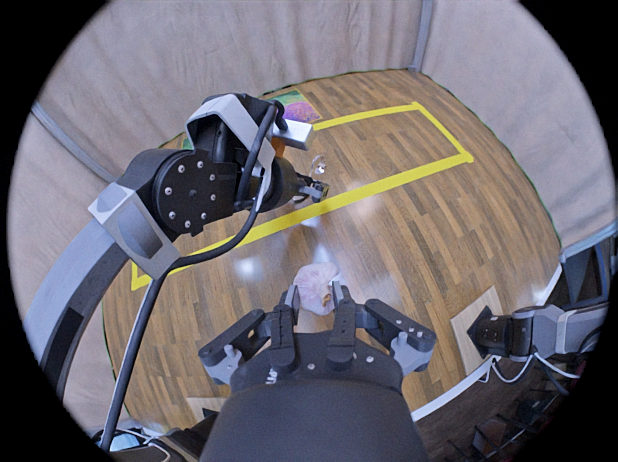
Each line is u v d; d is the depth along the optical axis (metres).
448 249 0.333
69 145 0.255
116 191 0.061
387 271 0.335
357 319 0.122
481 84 0.380
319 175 0.430
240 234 0.142
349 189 0.408
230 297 0.347
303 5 0.329
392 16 0.380
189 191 0.097
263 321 0.121
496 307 0.259
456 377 0.230
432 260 0.330
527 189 0.351
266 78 0.563
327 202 0.401
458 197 0.372
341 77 0.616
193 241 0.404
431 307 0.297
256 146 0.127
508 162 0.395
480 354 0.227
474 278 0.301
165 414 0.230
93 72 0.162
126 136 0.457
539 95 0.175
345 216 0.385
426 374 0.248
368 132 0.471
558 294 0.716
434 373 0.245
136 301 0.359
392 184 0.402
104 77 0.215
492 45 0.219
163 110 0.479
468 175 0.391
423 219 0.363
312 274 0.183
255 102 0.132
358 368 0.069
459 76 0.457
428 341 0.073
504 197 0.355
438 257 0.330
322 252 0.363
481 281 0.295
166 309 0.346
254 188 0.165
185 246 0.402
